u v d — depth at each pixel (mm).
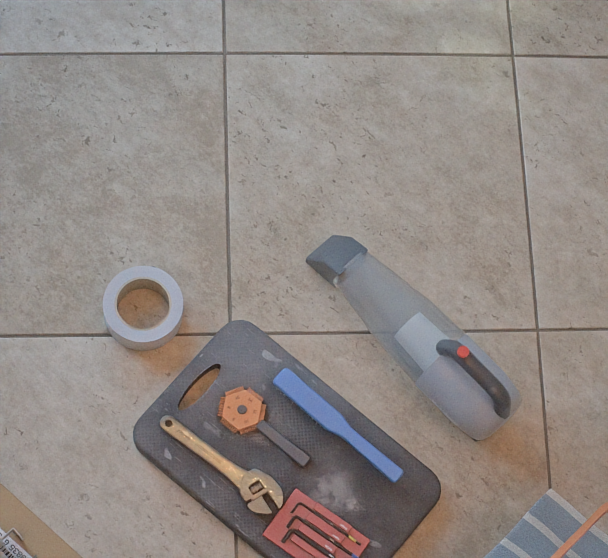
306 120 2401
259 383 2234
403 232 2357
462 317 2322
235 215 2342
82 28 2419
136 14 2435
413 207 2371
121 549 2170
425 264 2343
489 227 2371
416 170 2390
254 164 2371
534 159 2413
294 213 2351
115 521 2182
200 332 2281
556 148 2423
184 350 2270
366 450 2180
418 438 2258
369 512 2189
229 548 2184
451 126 2419
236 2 2456
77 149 2354
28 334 2258
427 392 2217
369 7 2473
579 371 2310
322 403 2196
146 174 2351
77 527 2175
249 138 2384
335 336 2296
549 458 2265
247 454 2200
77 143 2358
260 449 2204
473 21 2481
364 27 2461
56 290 2282
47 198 2326
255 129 2389
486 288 2340
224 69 2419
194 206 2341
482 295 2335
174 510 2194
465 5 2489
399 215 2365
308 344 2289
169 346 2270
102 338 2265
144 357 2261
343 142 2395
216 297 2299
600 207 2397
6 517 2162
